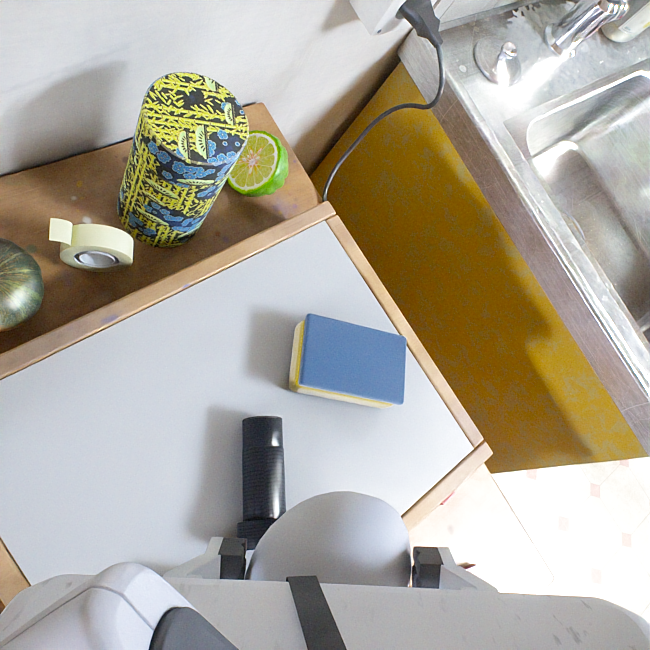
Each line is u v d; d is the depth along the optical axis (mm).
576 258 714
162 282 491
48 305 509
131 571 95
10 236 512
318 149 939
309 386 484
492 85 742
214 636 97
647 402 699
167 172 449
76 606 85
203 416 474
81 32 425
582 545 1724
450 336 905
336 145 912
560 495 1744
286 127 785
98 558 416
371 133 845
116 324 467
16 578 393
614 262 980
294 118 772
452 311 878
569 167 1002
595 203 1003
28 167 544
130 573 94
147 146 440
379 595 201
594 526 1762
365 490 513
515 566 625
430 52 714
